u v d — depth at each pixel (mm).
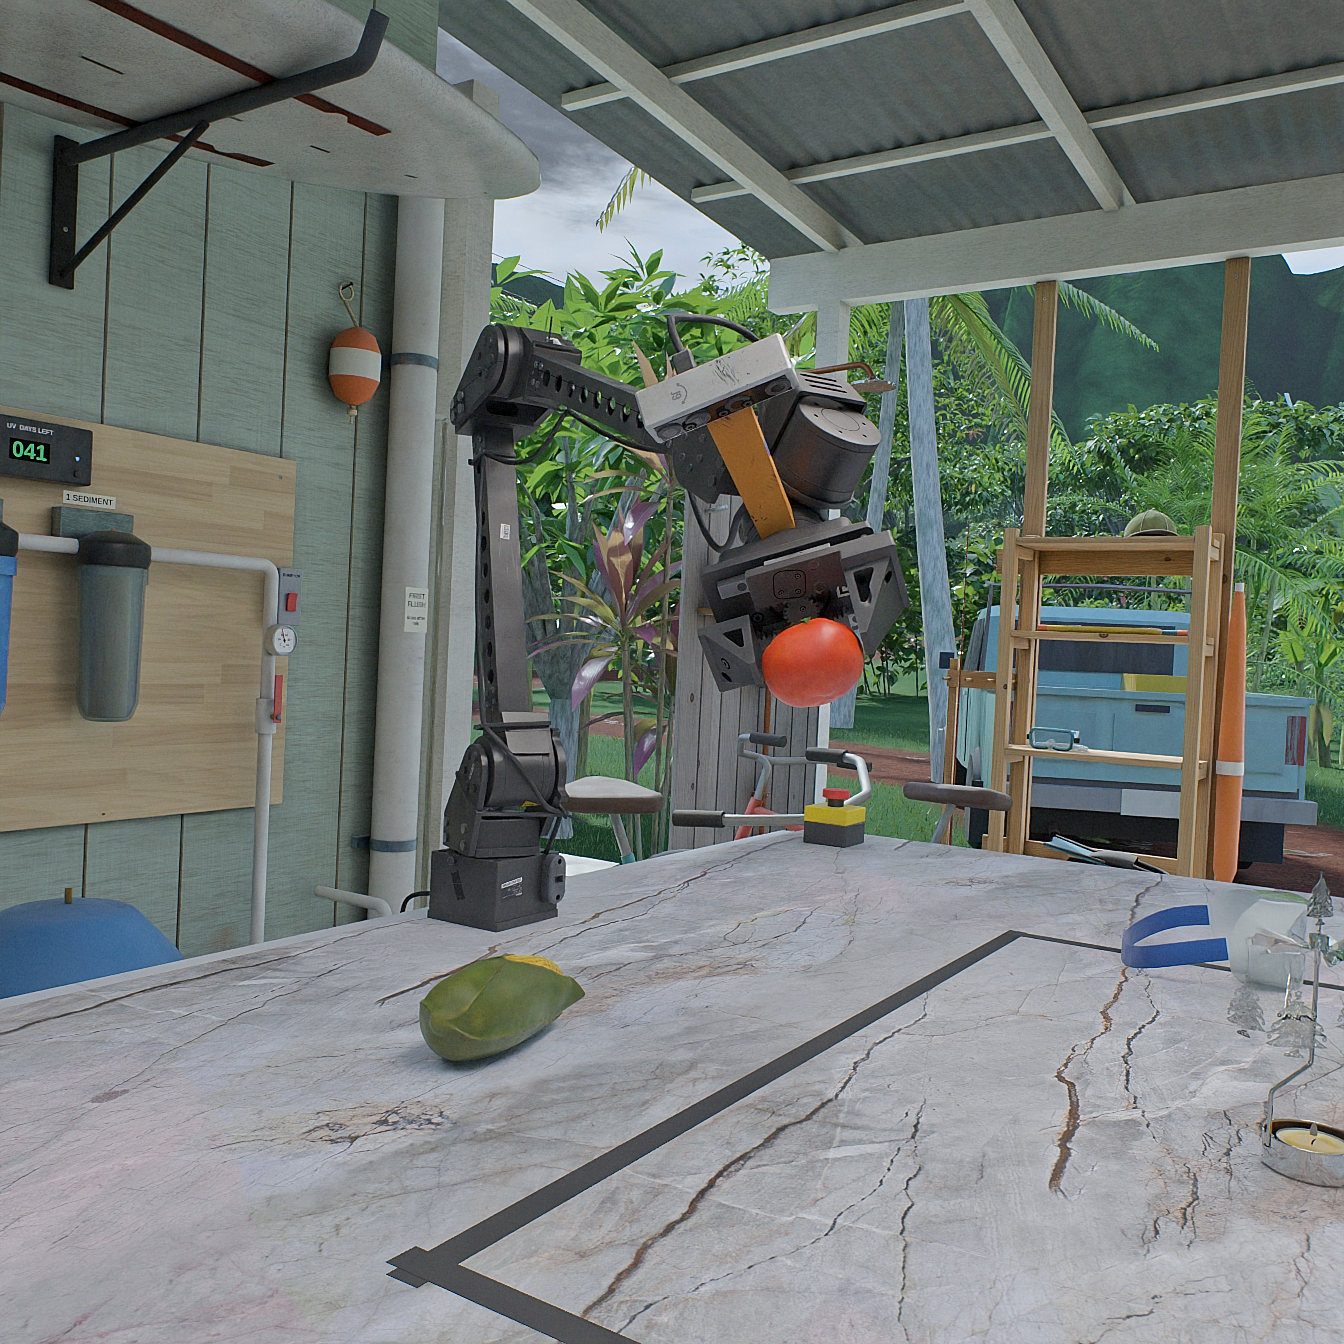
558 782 1172
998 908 1386
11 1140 650
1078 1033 929
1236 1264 578
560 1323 500
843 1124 727
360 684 2808
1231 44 3234
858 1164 671
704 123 3722
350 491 2754
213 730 2463
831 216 4583
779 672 682
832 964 1101
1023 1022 951
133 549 2143
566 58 3576
